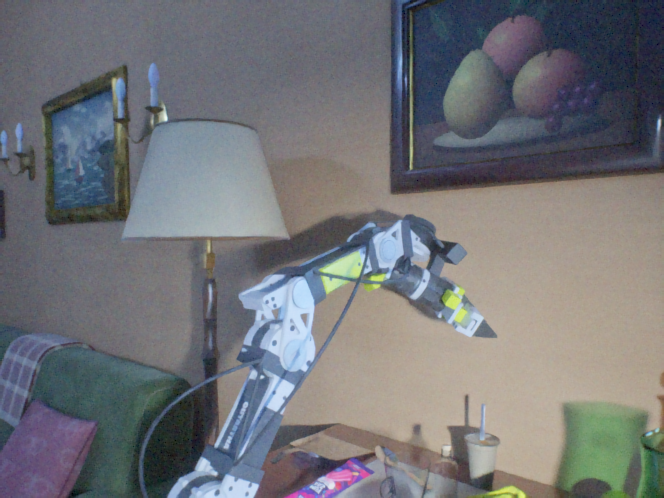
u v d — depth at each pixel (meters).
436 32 1.128
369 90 1.262
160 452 1.561
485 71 1.058
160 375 1.648
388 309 1.247
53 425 1.620
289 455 1.142
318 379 1.408
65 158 2.437
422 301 0.908
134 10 1.985
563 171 0.945
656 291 0.879
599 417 0.944
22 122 2.809
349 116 1.306
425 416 1.188
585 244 0.950
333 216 1.352
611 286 0.924
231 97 1.614
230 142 1.193
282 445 1.514
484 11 1.055
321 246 1.384
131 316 2.084
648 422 0.893
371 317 1.281
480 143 1.070
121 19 2.054
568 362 0.977
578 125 0.944
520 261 1.031
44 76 2.586
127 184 2.049
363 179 1.283
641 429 0.900
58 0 2.444
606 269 0.928
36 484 1.512
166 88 1.856
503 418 1.065
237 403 0.729
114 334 2.187
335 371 1.367
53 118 2.513
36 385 2.003
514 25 1.015
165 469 1.572
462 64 1.090
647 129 0.852
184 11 1.766
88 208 2.238
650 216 0.881
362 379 1.307
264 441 0.687
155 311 1.960
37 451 1.576
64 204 2.464
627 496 0.830
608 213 0.923
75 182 2.374
